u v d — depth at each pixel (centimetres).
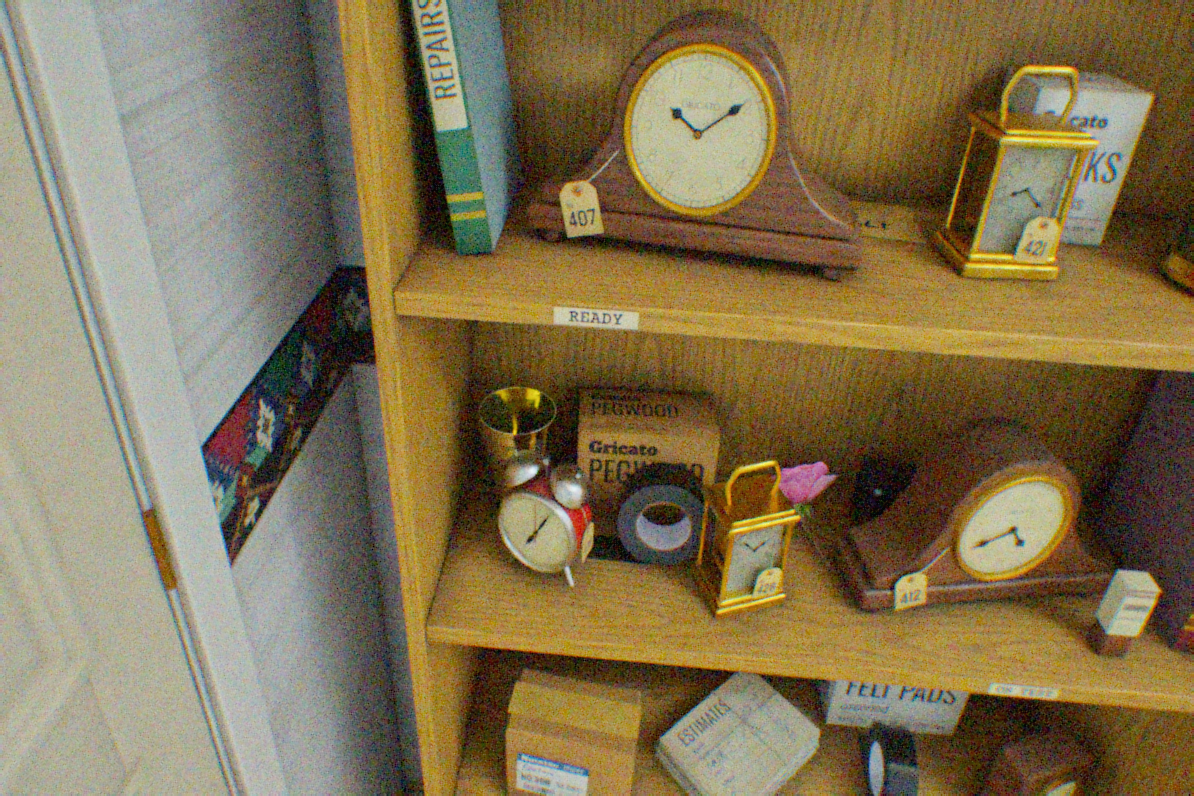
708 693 118.7
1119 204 83.0
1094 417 95.4
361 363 102.9
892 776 98.3
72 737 52.1
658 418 93.4
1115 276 69.7
